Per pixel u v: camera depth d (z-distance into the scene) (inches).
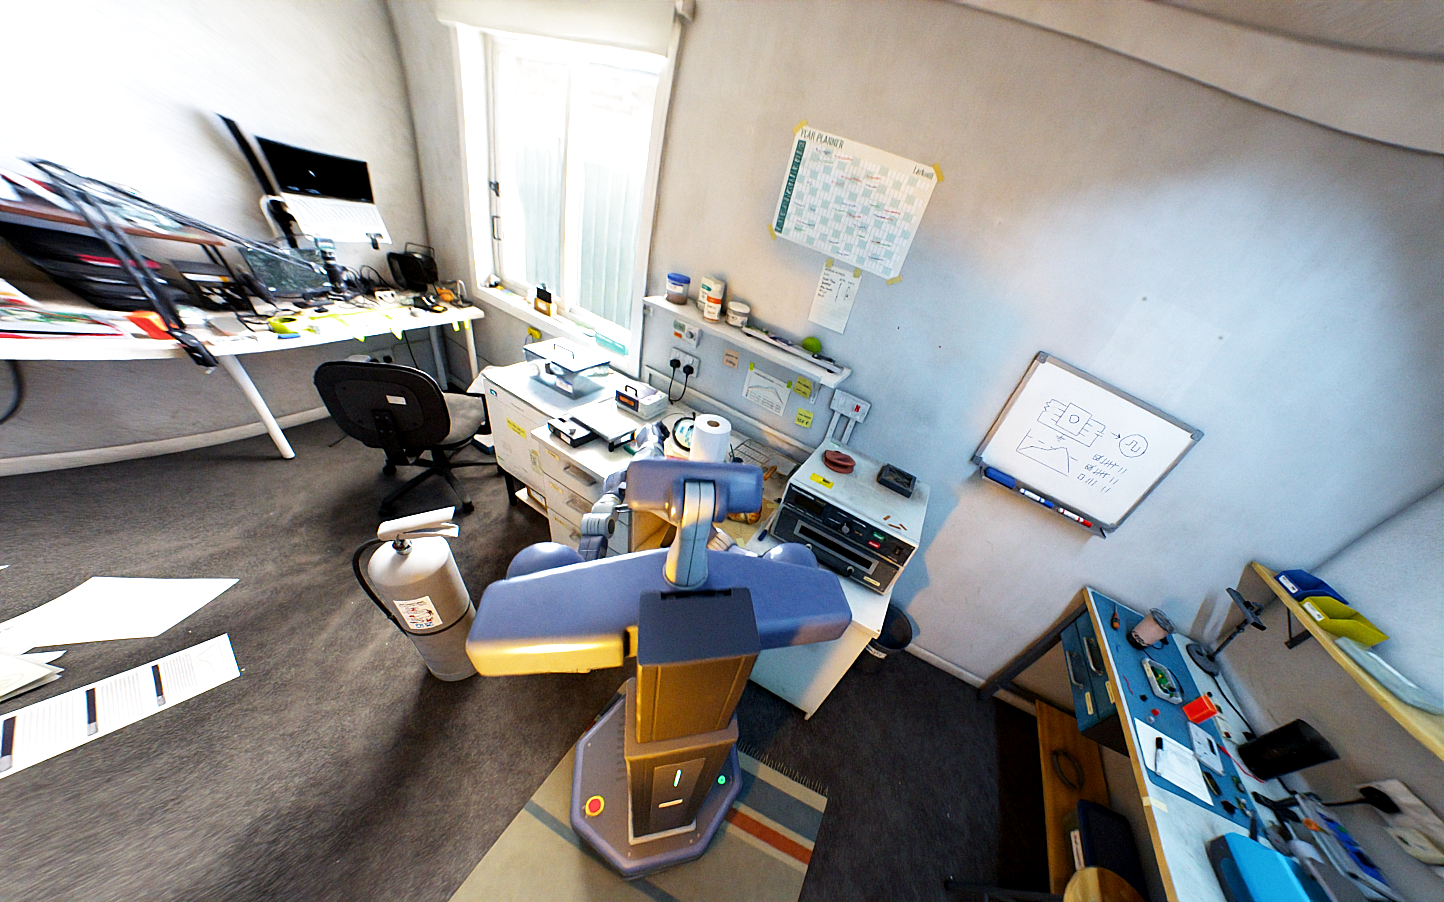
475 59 54.97
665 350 66.33
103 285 41.88
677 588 21.34
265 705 36.96
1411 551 35.06
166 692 35.49
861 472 50.64
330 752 36.17
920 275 47.09
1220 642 52.07
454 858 33.89
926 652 75.77
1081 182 36.89
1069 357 44.99
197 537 46.96
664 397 62.97
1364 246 29.98
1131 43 29.83
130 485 49.53
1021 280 43.31
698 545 19.78
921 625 73.42
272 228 54.45
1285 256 32.61
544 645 16.63
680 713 17.88
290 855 30.37
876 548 43.73
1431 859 26.66
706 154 49.11
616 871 34.49
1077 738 62.66
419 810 35.63
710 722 19.79
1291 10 23.64
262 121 49.66
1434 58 23.67
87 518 45.25
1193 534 48.00
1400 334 31.47
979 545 61.11
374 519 59.88
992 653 70.23
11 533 42.60
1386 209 28.54
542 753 44.71
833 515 43.84
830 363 51.76
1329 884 20.99
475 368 83.54
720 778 42.17
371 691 41.96
